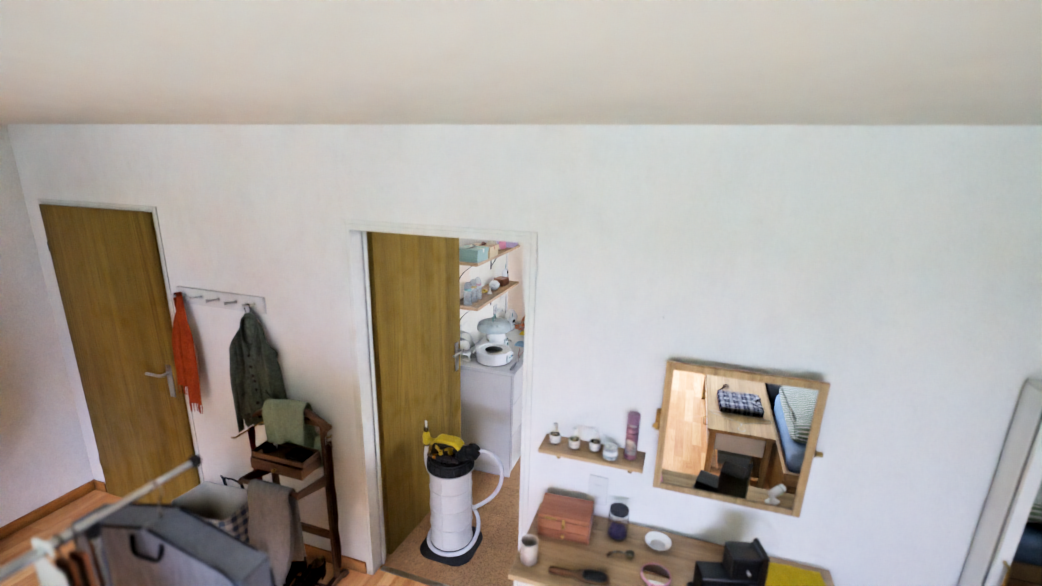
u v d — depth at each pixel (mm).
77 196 2815
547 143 1916
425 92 1097
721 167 1748
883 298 1695
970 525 1791
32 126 2785
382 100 1263
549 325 2108
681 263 1874
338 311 2442
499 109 1402
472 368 3597
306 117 1846
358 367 2485
